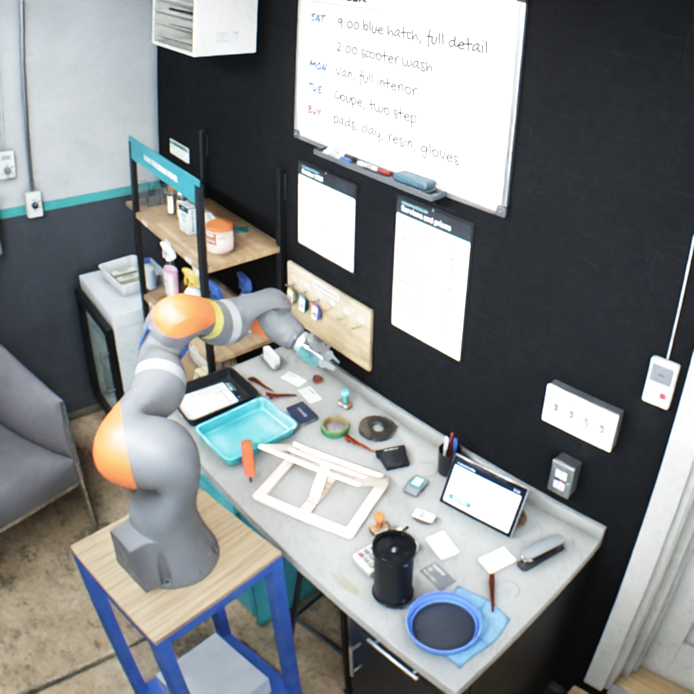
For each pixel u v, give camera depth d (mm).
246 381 2027
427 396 1895
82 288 2688
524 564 1403
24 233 2481
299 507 1543
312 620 1897
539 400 1614
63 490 1960
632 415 1434
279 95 2235
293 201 2242
